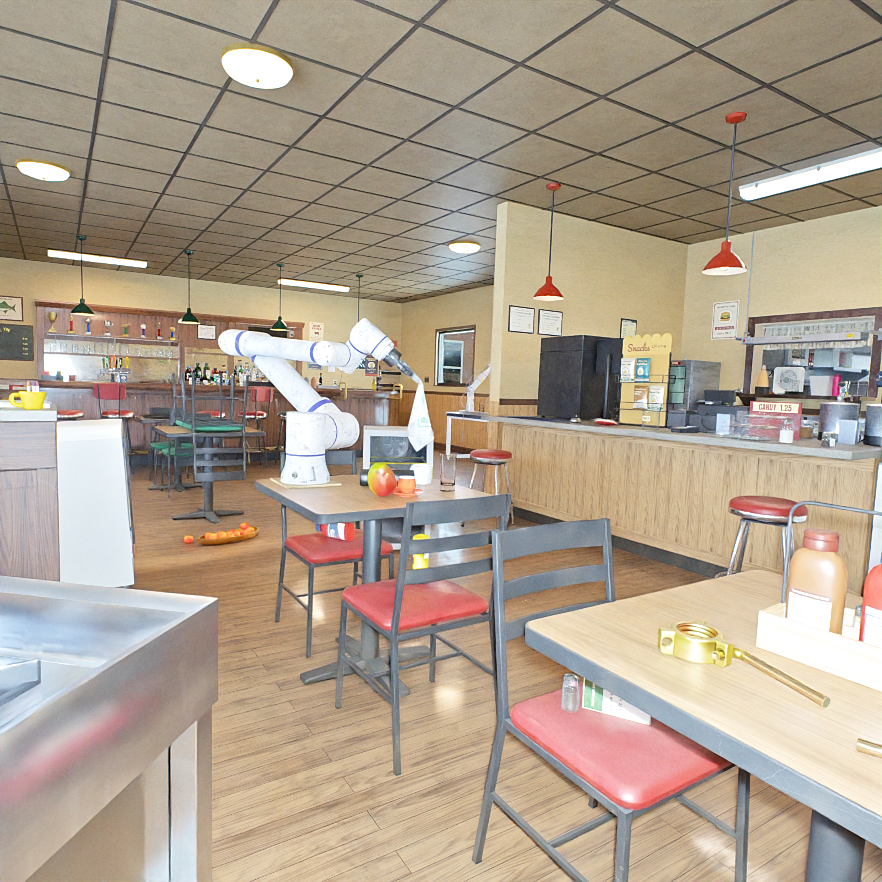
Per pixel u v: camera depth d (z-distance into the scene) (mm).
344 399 9516
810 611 968
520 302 5684
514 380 5735
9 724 502
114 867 676
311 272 9383
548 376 5414
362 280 9952
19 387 8845
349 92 3535
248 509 5524
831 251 5609
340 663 2173
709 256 6653
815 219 5721
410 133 4092
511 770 1870
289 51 3126
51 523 2170
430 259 8129
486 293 10098
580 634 1050
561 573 1555
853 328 5614
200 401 8390
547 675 2501
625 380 4777
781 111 3601
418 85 3435
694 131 3913
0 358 9073
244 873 1445
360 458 9594
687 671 923
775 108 3566
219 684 2337
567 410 5221
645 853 1551
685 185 4927
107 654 794
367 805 1693
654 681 888
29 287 9192
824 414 3626
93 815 581
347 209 5923
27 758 501
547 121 3839
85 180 5296
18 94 3711
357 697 2275
